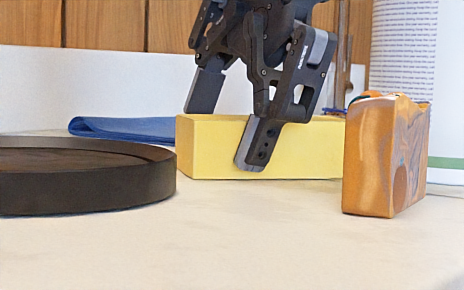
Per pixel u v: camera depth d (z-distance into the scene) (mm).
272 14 494
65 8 869
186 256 306
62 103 856
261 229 363
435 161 524
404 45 533
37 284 261
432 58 520
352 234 359
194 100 574
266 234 353
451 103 517
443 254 325
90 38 904
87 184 380
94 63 891
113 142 528
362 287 271
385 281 280
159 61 983
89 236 336
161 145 730
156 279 272
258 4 510
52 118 846
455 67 515
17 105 806
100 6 913
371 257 316
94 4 905
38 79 826
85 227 354
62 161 461
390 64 544
